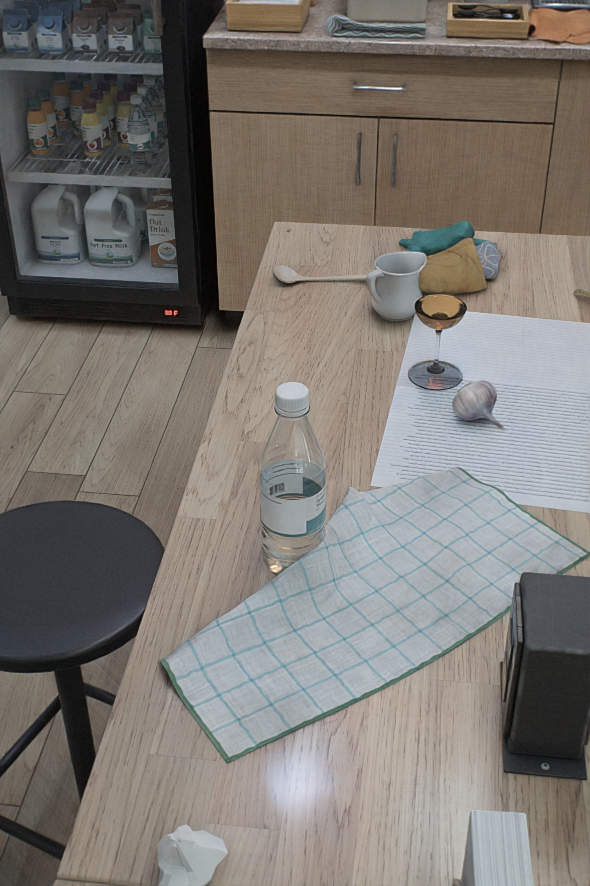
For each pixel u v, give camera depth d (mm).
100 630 1449
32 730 1883
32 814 2024
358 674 1021
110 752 953
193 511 1215
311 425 1347
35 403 3114
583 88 2831
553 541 1170
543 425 1344
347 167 3028
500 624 1074
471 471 1270
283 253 1724
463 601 1096
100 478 2834
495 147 2946
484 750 952
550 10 2902
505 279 1651
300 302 1597
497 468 1275
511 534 1179
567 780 927
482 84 2856
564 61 2799
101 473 2851
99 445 2952
